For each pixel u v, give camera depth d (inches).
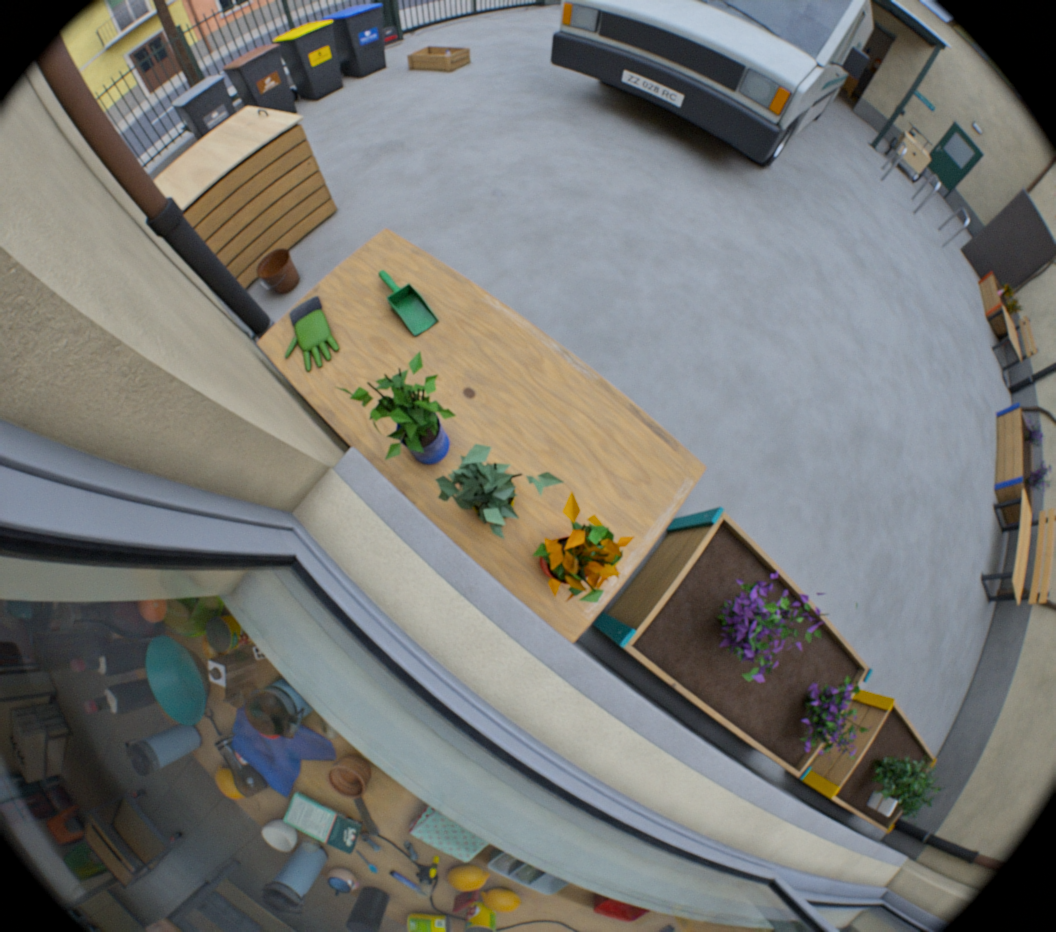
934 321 83.99
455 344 38.28
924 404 74.80
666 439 36.57
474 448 22.83
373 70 103.70
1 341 2.82
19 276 2.58
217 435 13.17
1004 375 84.38
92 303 5.94
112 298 7.65
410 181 84.06
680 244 80.65
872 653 59.88
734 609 39.90
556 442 36.27
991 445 73.89
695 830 18.10
